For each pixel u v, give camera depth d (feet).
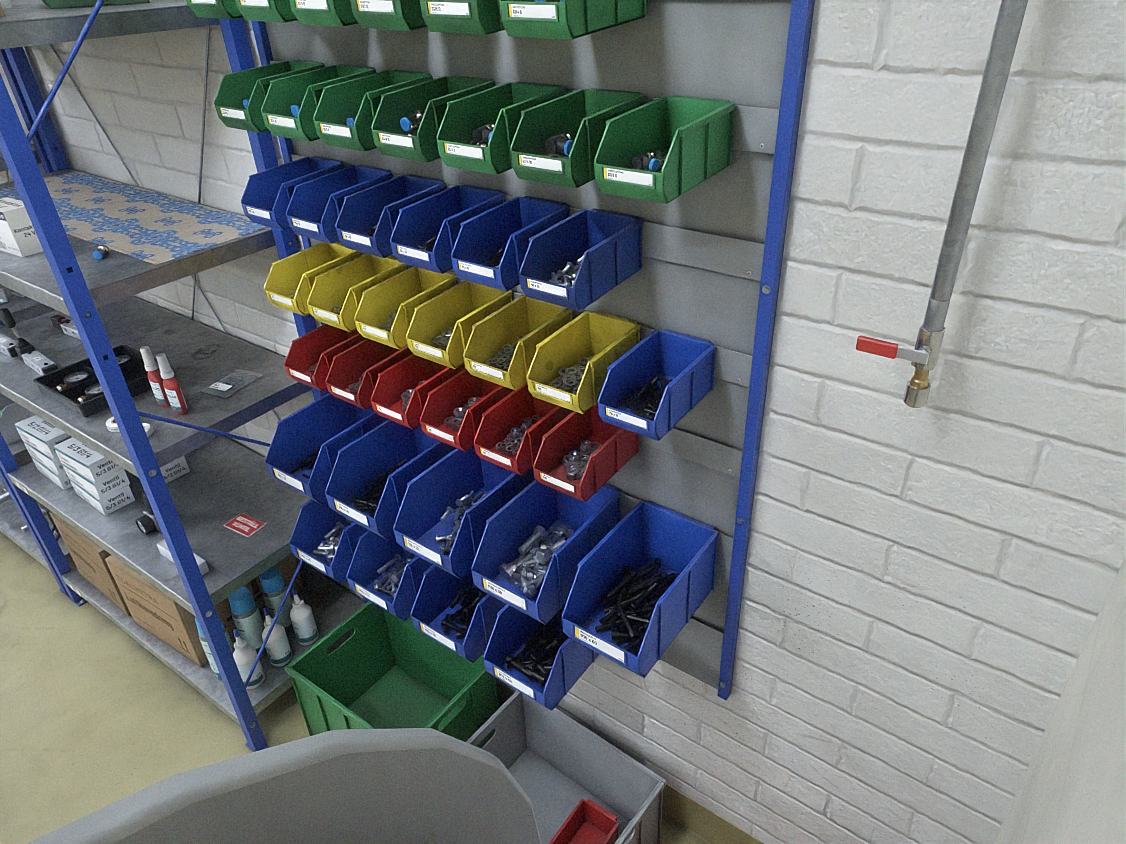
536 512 4.684
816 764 4.616
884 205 2.940
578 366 3.893
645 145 3.171
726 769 5.172
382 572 5.539
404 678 6.995
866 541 3.681
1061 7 2.385
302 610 6.696
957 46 2.581
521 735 6.206
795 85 2.871
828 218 3.087
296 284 4.928
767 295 3.325
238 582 5.849
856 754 4.378
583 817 5.803
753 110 3.021
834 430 3.508
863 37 2.730
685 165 2.891
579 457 4.126
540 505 4.697
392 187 4.272
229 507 6.532
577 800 5.970
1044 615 3.321
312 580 7.551
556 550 4.087
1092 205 2.562
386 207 3.897
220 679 6.550
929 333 2.849
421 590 5.025
